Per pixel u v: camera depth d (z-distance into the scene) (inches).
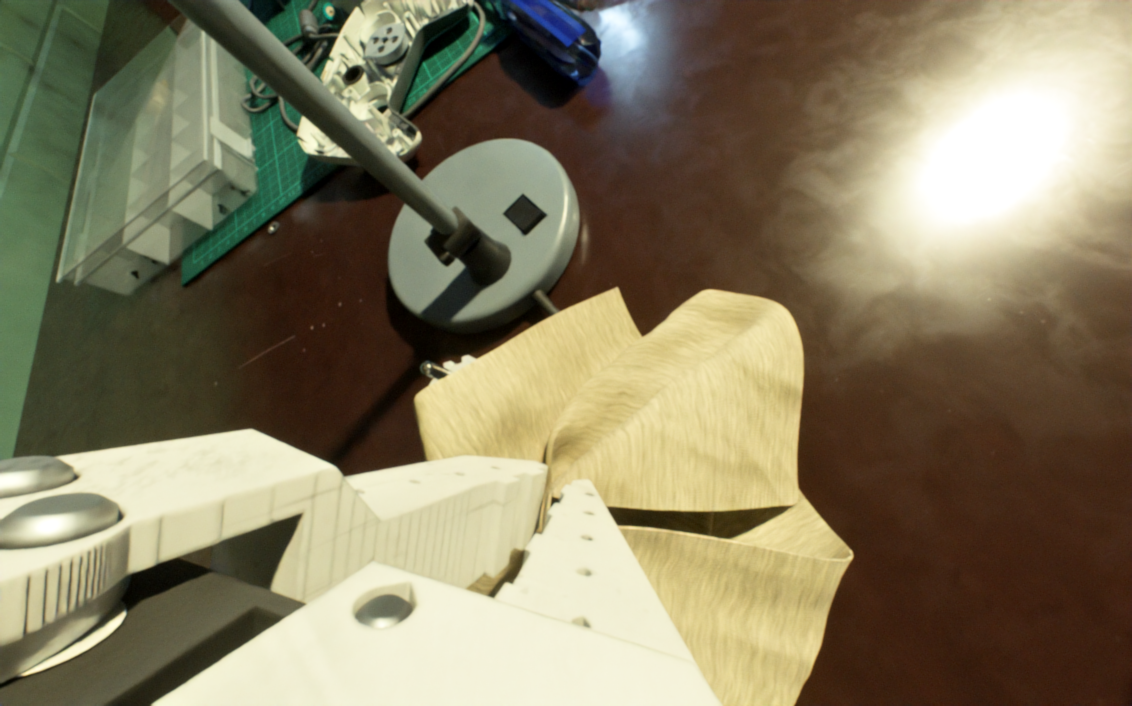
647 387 6.46
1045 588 4.64
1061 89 6.10
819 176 7.01
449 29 12.32
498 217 8.43
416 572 2.41
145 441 11.66
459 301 8.13
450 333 8.87
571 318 6.87
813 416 5.96
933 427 5.43
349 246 11.04
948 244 6.02
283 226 12.49
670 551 4.09
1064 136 5.91
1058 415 5.03
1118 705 4.21
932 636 4.84
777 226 7.01
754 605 4.31
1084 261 5.40
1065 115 5.98
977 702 4.56
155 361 12.76
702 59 8.69
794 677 4.28
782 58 7.99
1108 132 5.73
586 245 8.30
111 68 24.27
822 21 7.92
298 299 11.13
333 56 12.27
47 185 19.98
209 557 9.40
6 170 18.82
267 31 3.85
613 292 7.17
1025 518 4.86
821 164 7.07
